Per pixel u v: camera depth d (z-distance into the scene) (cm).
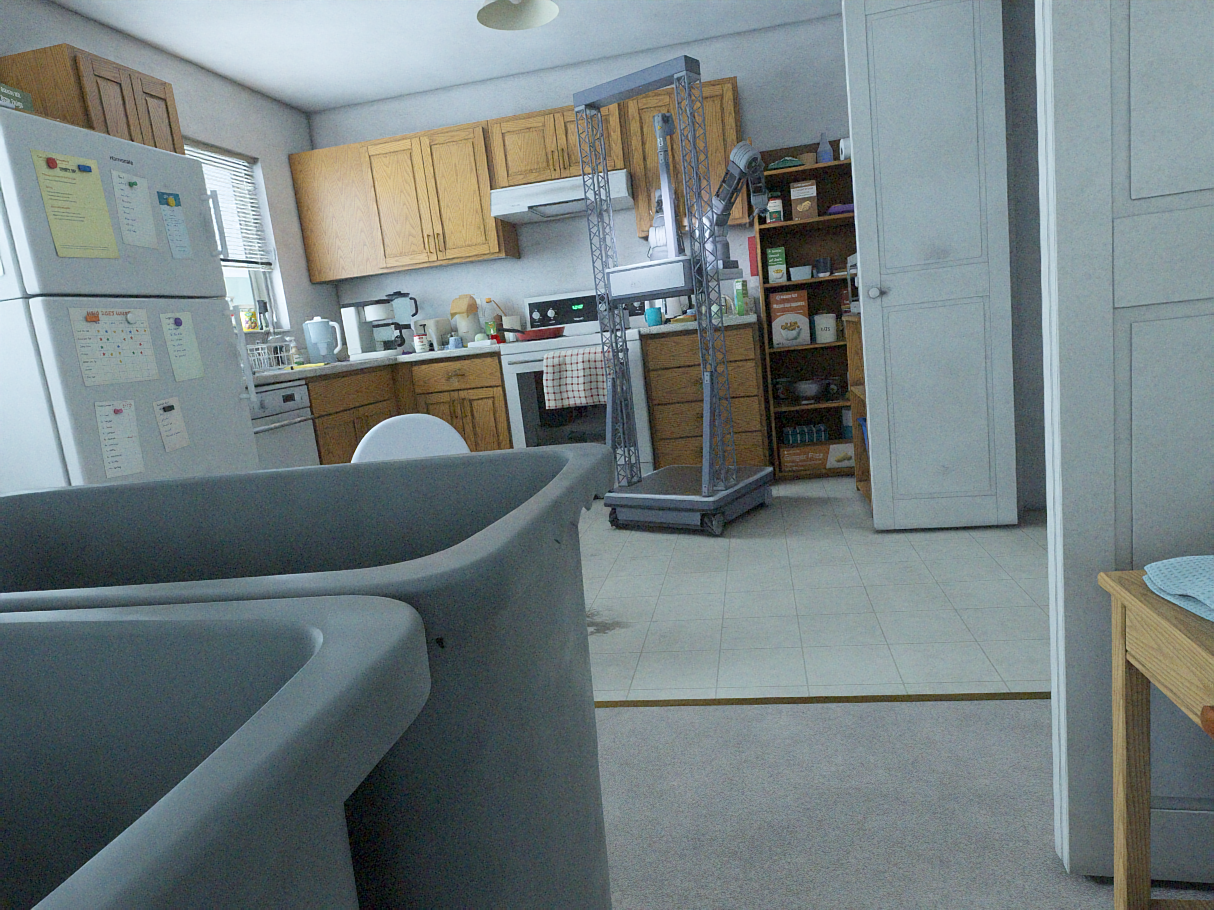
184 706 24.8
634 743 178.3
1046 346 113.3
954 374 293.4
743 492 348.5
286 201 450.5
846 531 319.5
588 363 402.2
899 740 167.2
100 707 25.7
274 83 422.0
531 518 32.5
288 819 15.3
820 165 391.6
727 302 447.1
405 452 203.7
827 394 451.6
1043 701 175.8
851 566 277.7
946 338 291.7
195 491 57.0
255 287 436.6
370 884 30.7
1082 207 105.0
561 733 39.9
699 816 149.8
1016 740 162.2
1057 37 102.1
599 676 214.4
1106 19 100.4
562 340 412.4
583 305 464.1
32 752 26.9
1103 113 102.4
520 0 313.0
